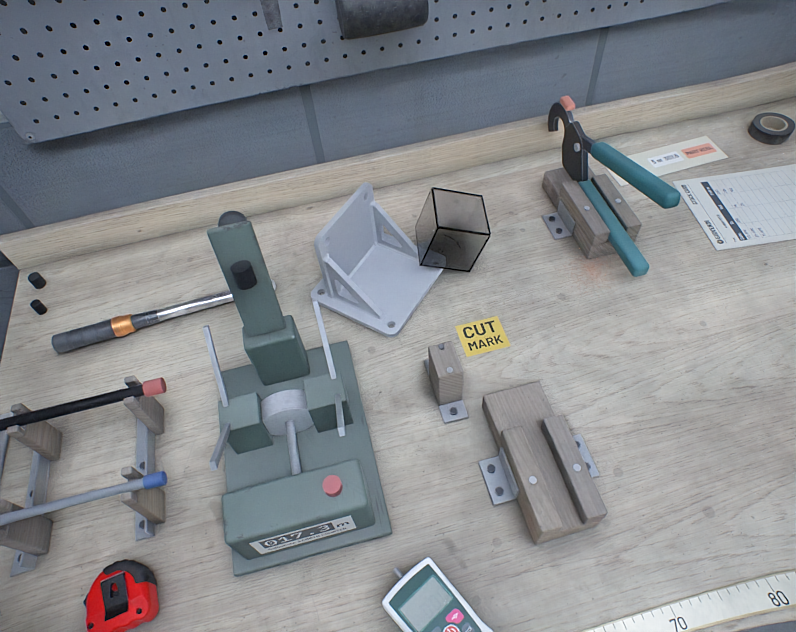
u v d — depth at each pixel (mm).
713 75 922
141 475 581
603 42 823
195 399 702
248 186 843
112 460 660
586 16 762
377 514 595
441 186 903
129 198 830
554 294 762
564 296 759
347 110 807
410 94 812
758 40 890
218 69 694
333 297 771
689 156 906
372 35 644
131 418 692
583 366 695
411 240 838
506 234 832
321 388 617
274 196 869
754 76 927
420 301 767
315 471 550
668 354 697
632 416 652
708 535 570
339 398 597
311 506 530
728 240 797
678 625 524
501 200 875
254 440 626
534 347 715
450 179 911
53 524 619
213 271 826
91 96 679
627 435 639
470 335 731
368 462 629
